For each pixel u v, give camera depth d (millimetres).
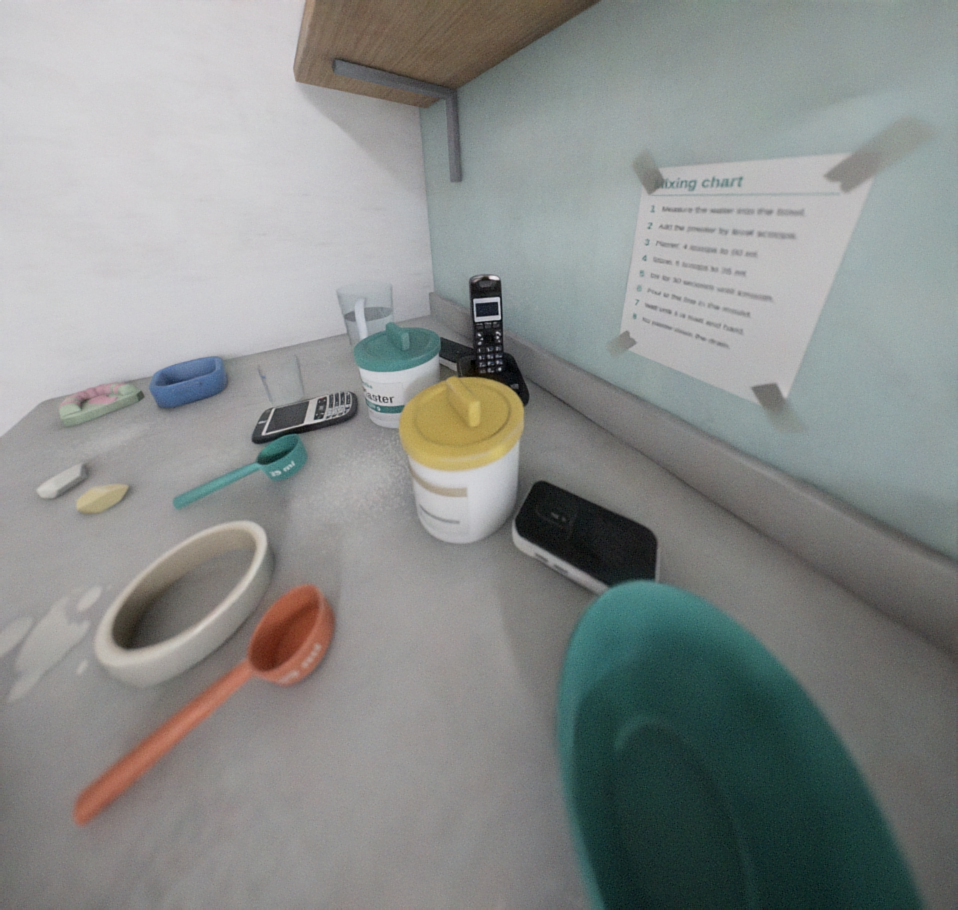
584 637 149
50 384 425
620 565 214
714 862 123
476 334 415
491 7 293
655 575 208
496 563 232
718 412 275
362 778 144
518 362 490
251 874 124
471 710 164
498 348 426
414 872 124
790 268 215
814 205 200
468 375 420
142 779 144
